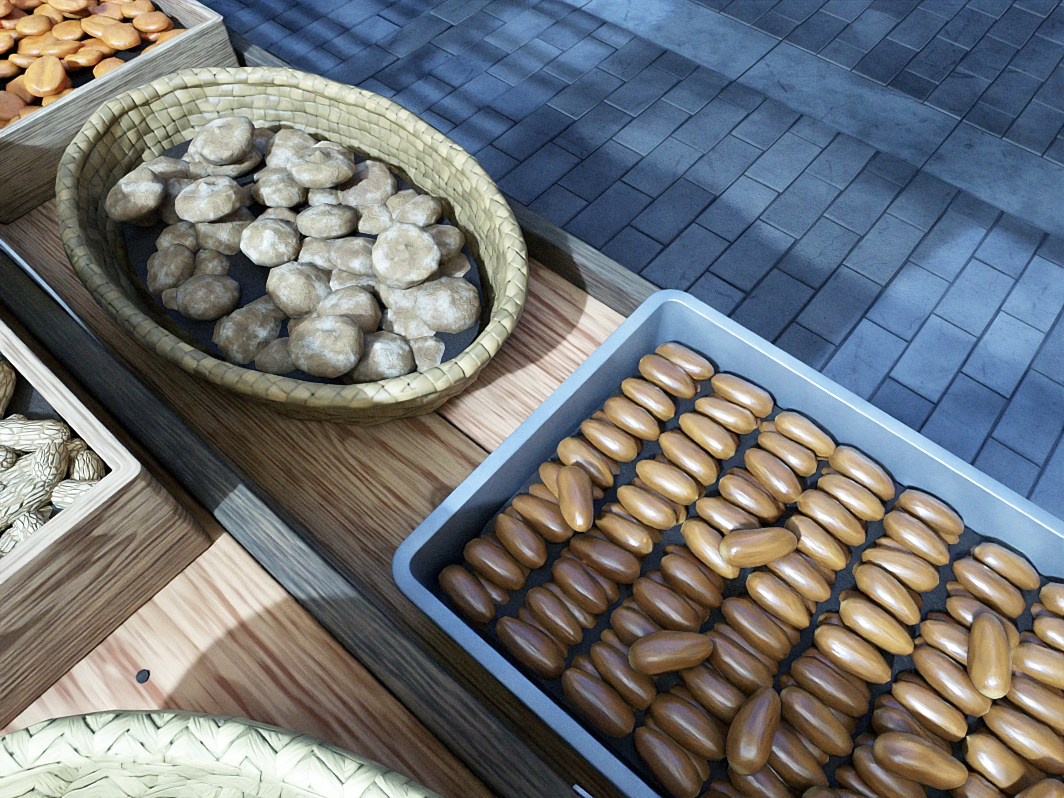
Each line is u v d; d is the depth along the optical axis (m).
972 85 1.831
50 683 0.280
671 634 0.341
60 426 0.286
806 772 0.320
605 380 0.437
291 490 0.438
